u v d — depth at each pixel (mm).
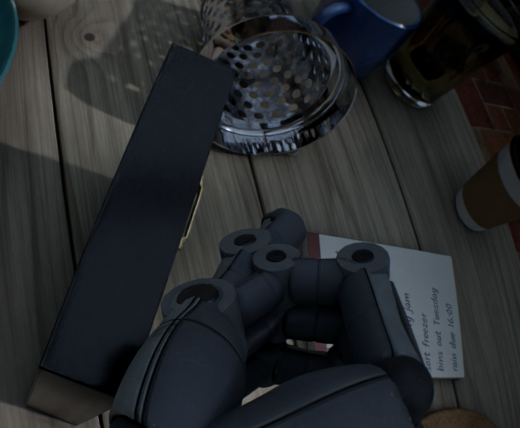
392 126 487
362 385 123
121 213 227
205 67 261
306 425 117
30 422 334
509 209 414
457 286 451
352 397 121
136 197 231
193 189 238
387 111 492
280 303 179
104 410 243
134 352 211
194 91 255
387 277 162
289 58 479
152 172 236
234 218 412
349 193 447
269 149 430
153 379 129
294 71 431
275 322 188
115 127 410
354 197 447
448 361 414
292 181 435
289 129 434
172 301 167
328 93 405
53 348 204
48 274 365
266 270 174
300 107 421
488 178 423
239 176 424
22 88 401
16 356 344
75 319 209
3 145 384
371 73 504
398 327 143
